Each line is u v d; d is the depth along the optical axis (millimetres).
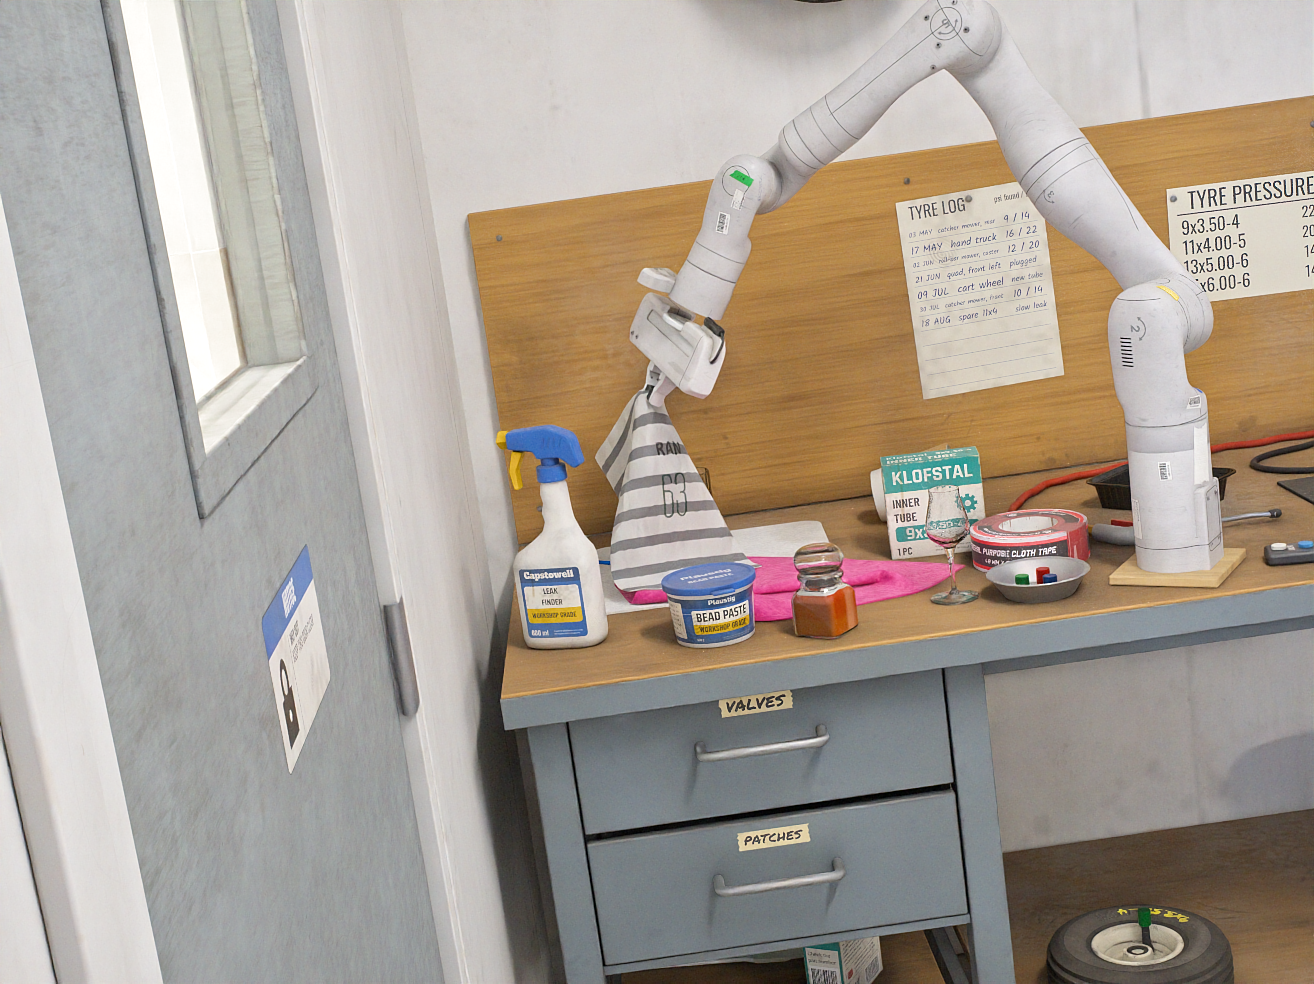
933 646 2104
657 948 2214
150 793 831
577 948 2208
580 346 2743
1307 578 2117
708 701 2107
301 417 1367
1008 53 2250
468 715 2218
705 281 2368
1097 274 2751
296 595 1246
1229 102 2730
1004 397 2783
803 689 2155
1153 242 2164
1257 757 2939
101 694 724
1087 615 2107
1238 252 2752
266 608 1143
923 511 2415
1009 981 2238
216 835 939
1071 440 2800
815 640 2141
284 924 1068
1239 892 2665
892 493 2413
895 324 2755
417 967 1555
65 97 853
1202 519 2147
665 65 2689
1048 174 2166
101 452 830
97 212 881
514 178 2713
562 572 2214
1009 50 2250
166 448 949
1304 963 2445
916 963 2589
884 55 2243
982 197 2721
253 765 1046
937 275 2741
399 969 1459
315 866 1182
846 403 2776
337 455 1514
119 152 939
